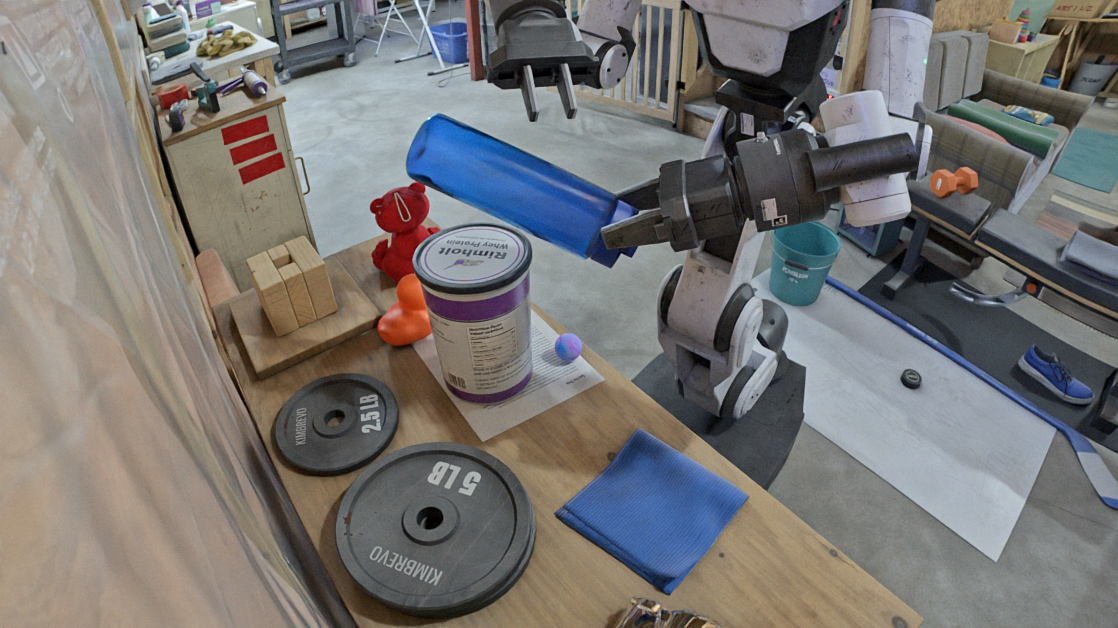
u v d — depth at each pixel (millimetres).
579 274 2274
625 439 678
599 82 897
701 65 3235
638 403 721
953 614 1128
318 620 451
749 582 527
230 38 2255
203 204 1731
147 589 156
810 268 1932
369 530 553
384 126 3595
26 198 167
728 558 550
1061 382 1625
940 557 1256
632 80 3560
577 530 583
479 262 638
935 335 1932
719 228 521
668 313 1130
